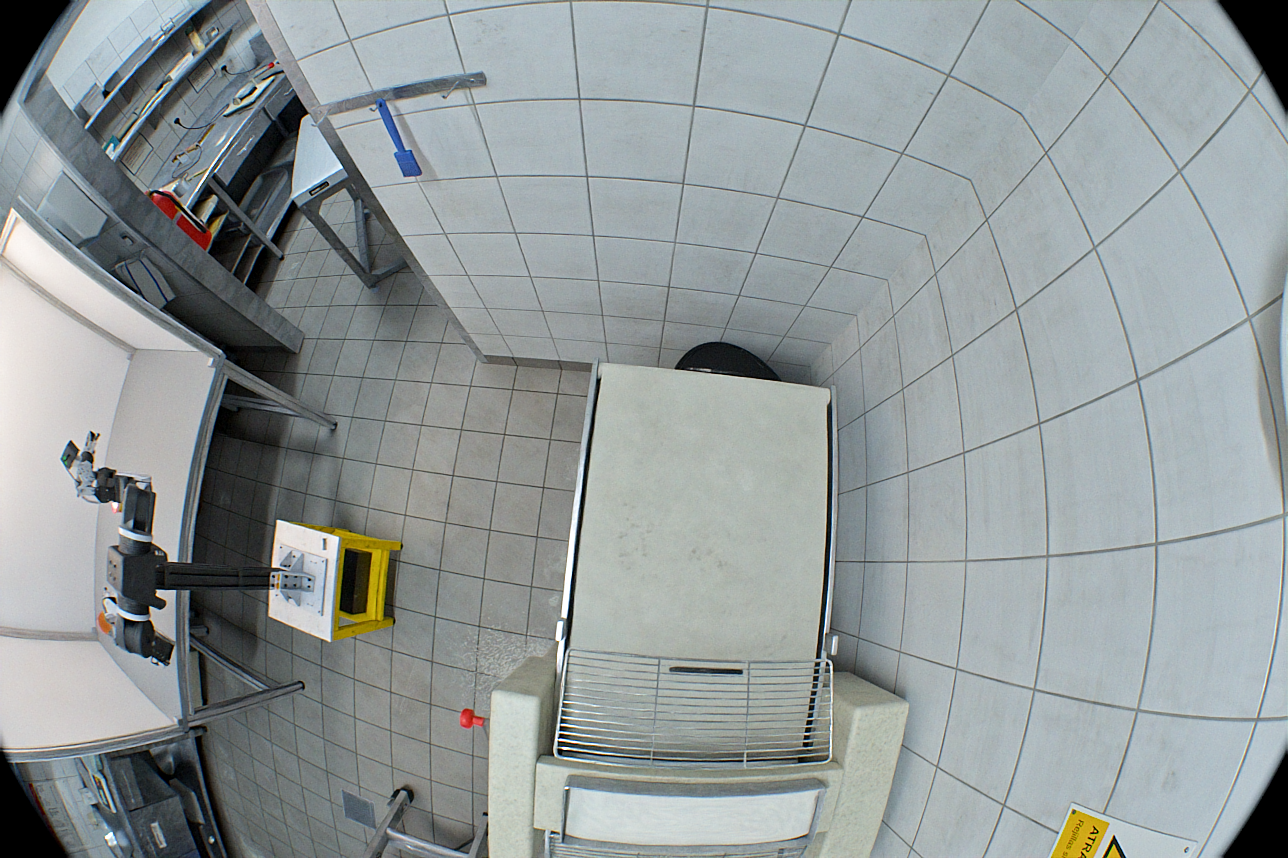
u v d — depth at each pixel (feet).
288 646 4.918
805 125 2.054
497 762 1.930
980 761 1.432
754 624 2.672
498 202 2.958
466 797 4.521
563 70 1.855
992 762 1.344
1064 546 1.352
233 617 4.924
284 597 3.632
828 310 3.962
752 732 2.471
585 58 1.777
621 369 3.098
